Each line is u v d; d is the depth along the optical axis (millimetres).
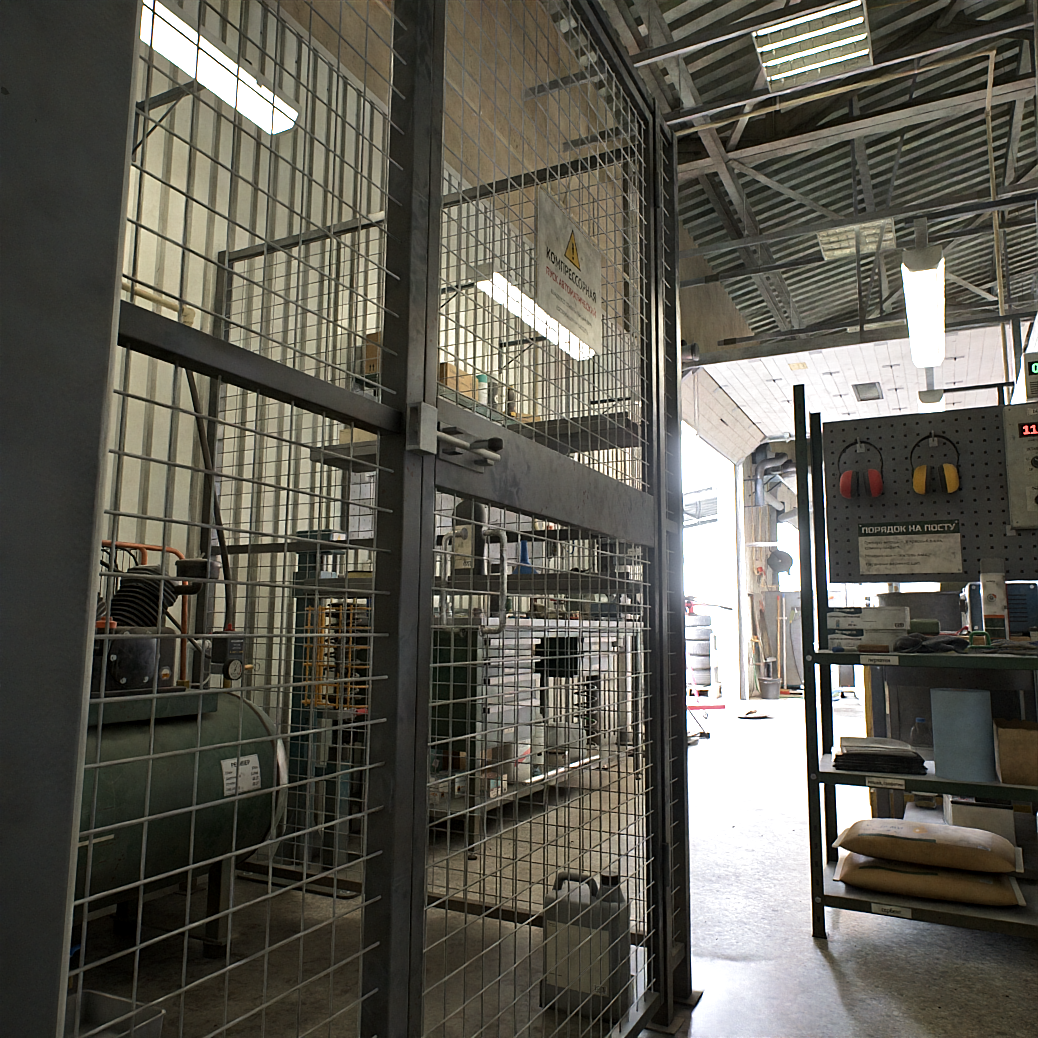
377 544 1023
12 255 457
